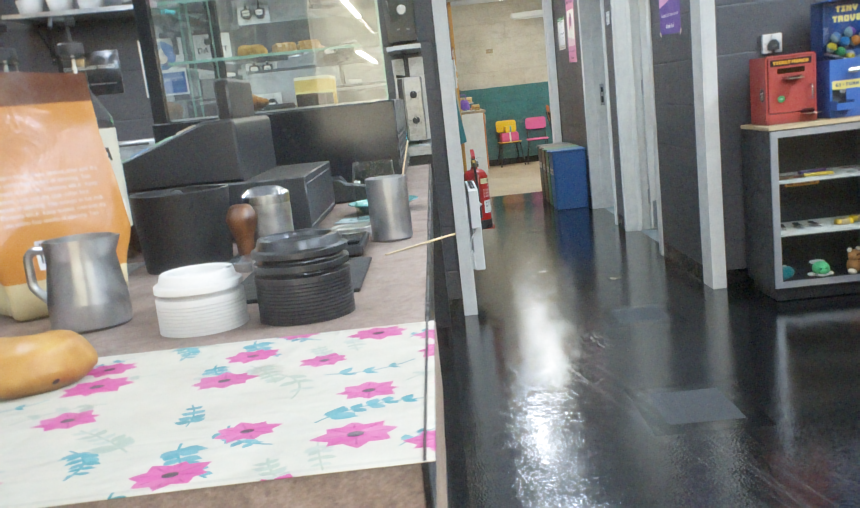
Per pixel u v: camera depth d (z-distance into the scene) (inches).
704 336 151.40
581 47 304.71
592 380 135.15
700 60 175.26
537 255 239.17
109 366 30.91
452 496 101.38
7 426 25.72
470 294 181.73
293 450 21.38
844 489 94.26
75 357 29.00
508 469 106.89
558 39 359.32
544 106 533.11
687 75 186.15
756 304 167.91
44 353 28.26
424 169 101.54
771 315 159.73
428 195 74.97
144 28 78.83
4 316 41.93
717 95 175.44
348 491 20.05
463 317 181.40
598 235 259.56
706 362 138.05
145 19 78.70
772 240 165.00
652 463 104.55
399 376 26.16
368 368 27.29
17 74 40.41
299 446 21.59
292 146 80.83
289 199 52.08
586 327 164.37
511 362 148.19
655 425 115.58
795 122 165.23
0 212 39.26
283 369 28.19
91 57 172.67
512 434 117.45
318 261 33.79
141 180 58.15
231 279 34.49
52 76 41.38
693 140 186.45
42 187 40.46
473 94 531.15
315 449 21.29
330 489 20.04
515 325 170.99
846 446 104.28
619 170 264.98
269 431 22.84
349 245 47.49
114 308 36.97
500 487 102.34
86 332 36.66
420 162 153.72
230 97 59.84
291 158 81.02
